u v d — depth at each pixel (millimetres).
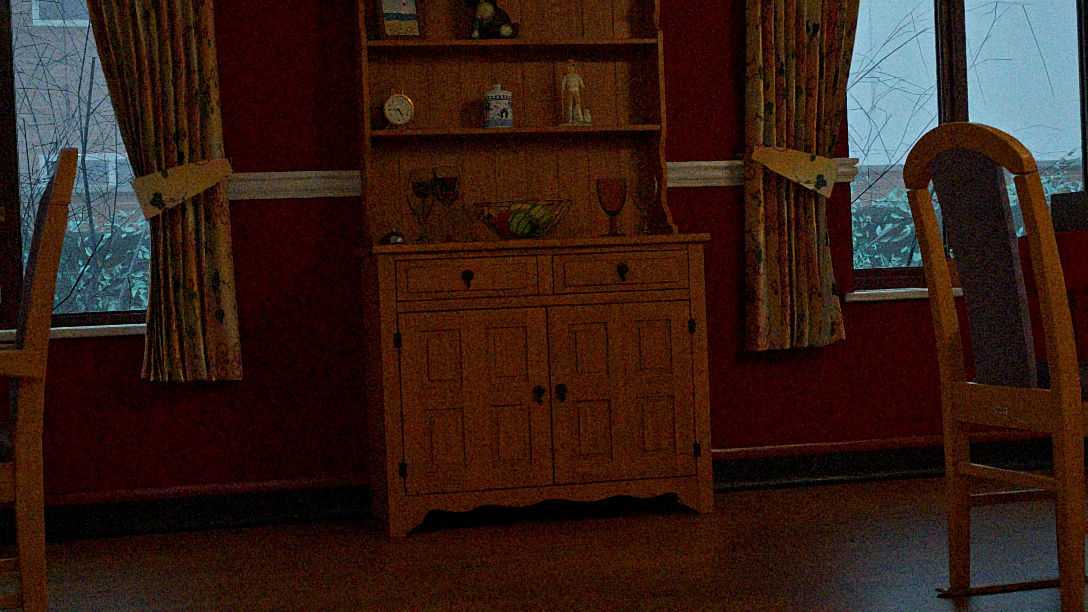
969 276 3270
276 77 4906
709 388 5222
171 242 4778
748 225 5188
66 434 4776
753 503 4925
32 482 2737
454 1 4988
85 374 4787
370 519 4926
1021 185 3009
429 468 4565
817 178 5119
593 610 3421
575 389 4651
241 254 4886
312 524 4872
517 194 5036
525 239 4697
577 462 4654
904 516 4541
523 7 5036
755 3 5108
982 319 3256
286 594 3751
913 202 3405
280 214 4912
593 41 4944
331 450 4951
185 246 4760
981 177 3134
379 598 3655
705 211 5215
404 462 4542
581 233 5083
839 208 5318
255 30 4891
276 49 4906
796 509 4762
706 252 5217
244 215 4888
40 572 2742
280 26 4908
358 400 4968
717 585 3641
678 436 4720
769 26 5125
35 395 2737
